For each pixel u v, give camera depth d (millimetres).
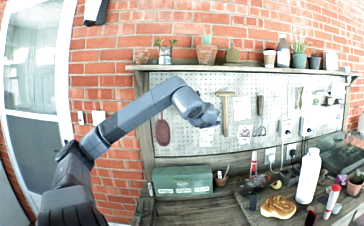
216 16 874
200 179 699
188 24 832
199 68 704
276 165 971
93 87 691
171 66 669
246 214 569
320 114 1073
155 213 505
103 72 706
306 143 1036
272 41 983
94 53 683
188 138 818
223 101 842
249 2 927
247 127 910
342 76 1136
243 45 926
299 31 1038
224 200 699
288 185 751
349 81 1081
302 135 991
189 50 841
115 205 712
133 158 764
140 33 760
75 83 650
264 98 934
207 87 838
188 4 825
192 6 832
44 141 562
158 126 761
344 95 1153
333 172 809
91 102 686
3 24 351
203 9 851
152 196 629
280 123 956
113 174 722
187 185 680
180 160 797
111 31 707
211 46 730
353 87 1244
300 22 1040
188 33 835
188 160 809
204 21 856
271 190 738
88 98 679
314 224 457
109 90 720
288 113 988
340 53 1173
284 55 868
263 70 792
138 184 769
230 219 565
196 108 452
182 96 448
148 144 746
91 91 685
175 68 674
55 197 110
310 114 1044
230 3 897
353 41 1233
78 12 626
